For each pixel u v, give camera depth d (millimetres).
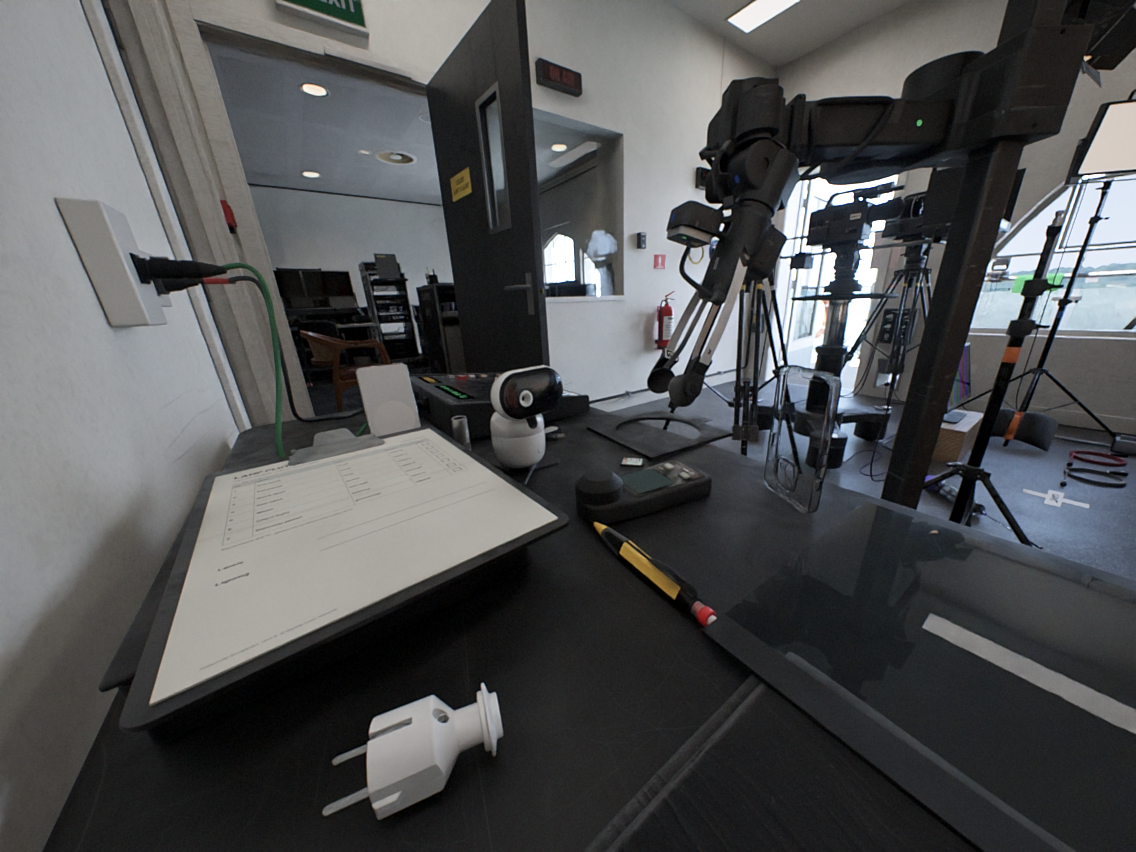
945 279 513
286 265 6719
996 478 1953
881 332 3341
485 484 337
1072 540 1460
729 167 429
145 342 467
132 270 397
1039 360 2434
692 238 416
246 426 823
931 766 164
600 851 147
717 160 430
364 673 227
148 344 474
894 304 3283
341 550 252
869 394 3583
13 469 227
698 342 453
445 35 2008
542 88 2368
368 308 5943
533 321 1762
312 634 189
